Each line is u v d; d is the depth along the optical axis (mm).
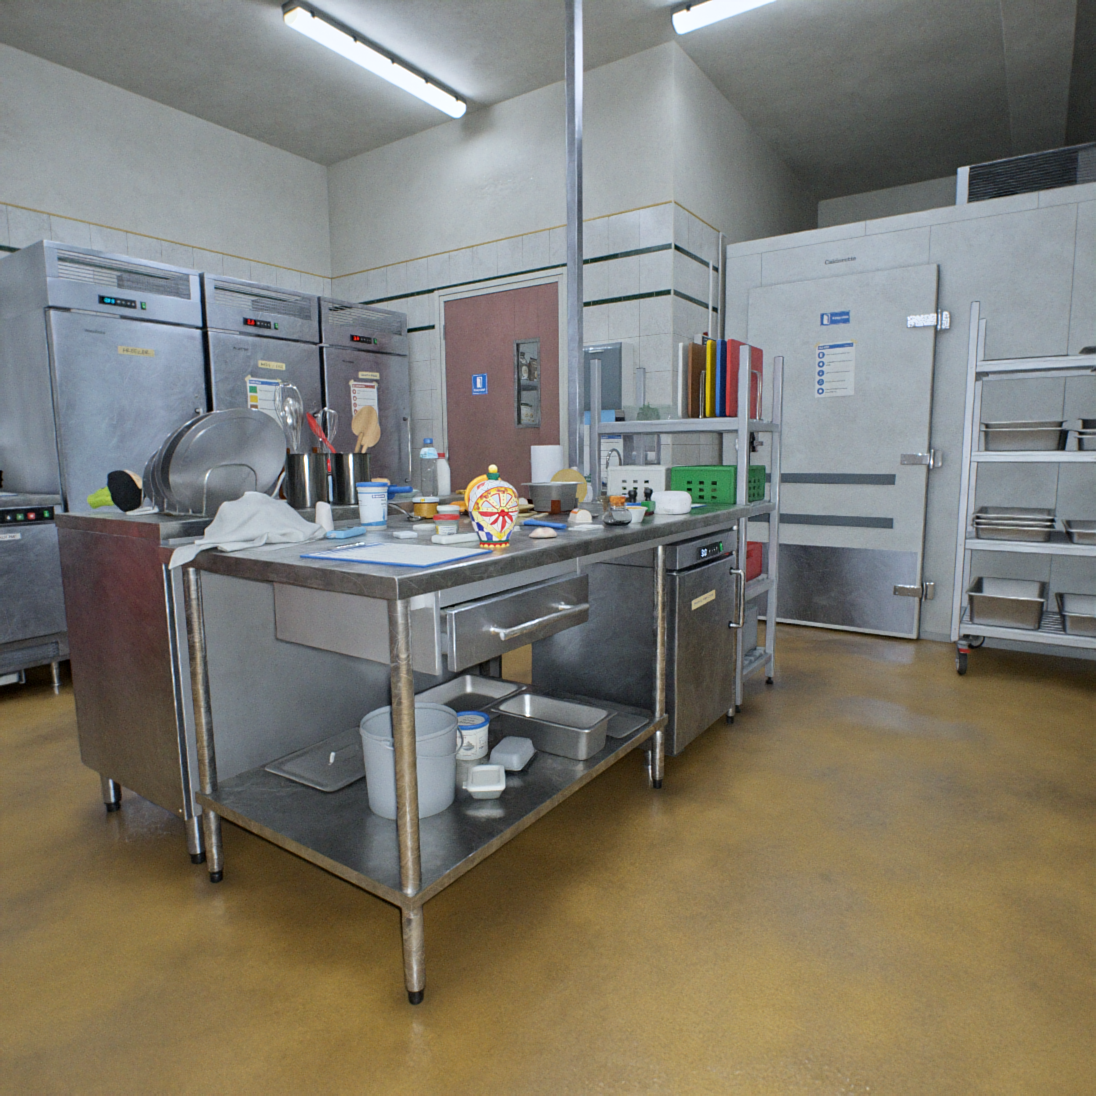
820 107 4360
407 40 3606
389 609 1249
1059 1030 1263
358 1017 1321
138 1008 1341
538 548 1529
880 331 3790
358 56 3591
